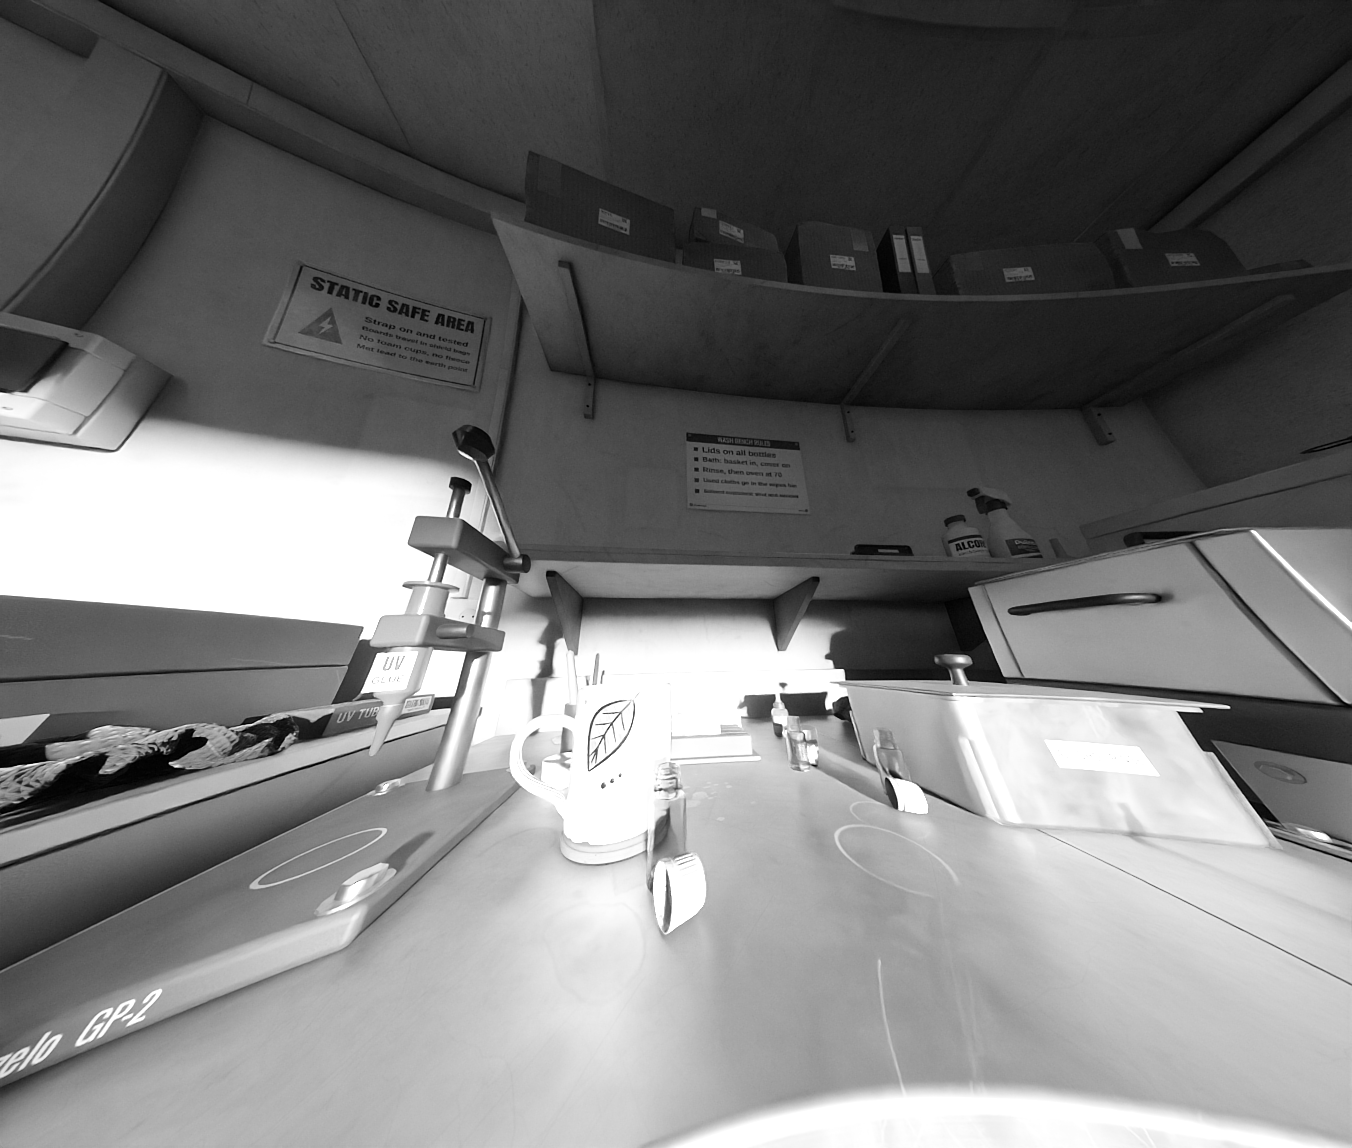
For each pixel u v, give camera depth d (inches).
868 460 41.14
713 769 13.77
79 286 31.37
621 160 40.50
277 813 13.64
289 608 26.10
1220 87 43.91
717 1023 4.69
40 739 12.99
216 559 26.69
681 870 6.10
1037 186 46.25
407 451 31.74
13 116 35.93
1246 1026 5.87
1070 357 41.20
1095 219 50.26
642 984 5.14
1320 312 42.74
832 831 8.88
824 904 6.46
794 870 7.31
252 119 39.35
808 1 34.77
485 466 11.75
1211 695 13.54
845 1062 4.43
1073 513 42.30
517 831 9.51
